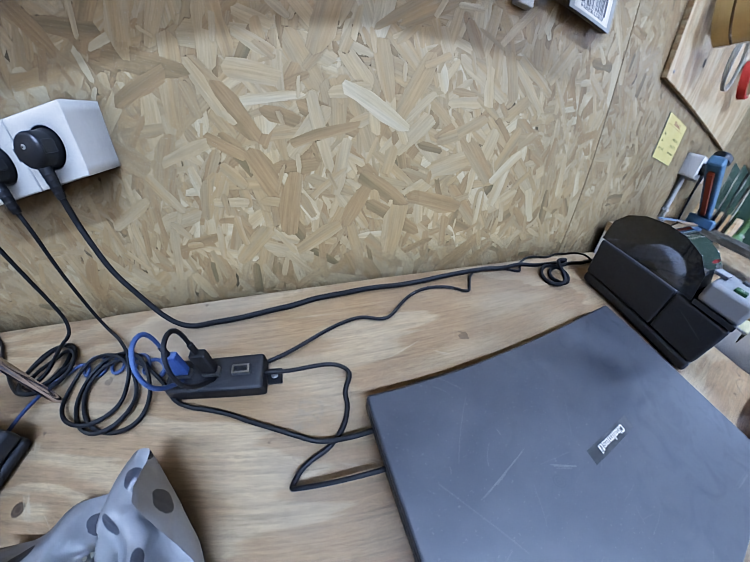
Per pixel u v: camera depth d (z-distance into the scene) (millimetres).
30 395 110
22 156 79
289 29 137
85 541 60
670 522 61
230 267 273
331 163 233
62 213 152
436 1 141
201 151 183
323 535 100
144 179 175
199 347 208
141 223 200
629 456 98
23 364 140
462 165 267
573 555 65
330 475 132
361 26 149
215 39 124
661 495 73
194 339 215
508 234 357
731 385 139
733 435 84
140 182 175
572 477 97
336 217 274
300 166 226
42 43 69
